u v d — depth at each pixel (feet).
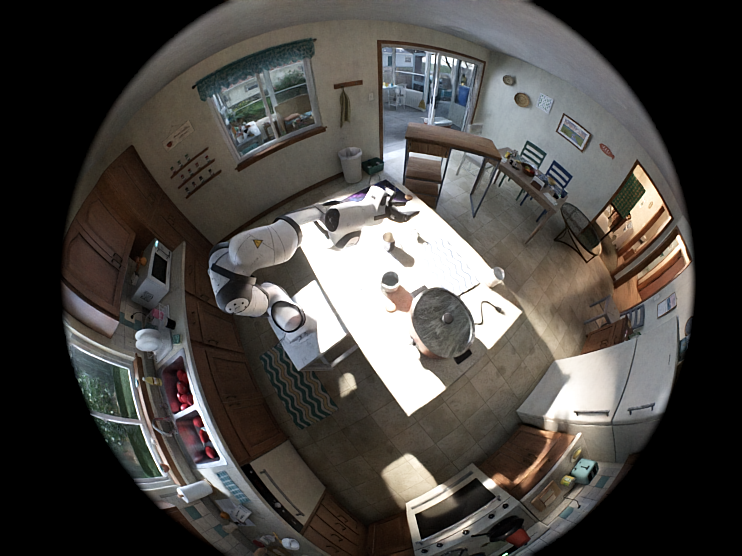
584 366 3.029
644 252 3.158
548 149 6.970
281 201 8.304
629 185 3.333
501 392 4.782
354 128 7.282
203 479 1.247
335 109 6.008
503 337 5.584
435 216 3.932
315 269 3.438
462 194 8.535
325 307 3.567
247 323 5.990
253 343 5.681
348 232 1.897
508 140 9.101
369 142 8.379
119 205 1.447
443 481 3.556
